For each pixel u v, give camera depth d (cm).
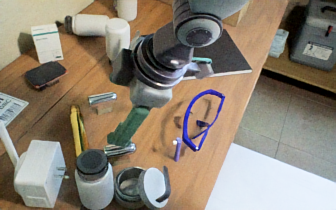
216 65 74.3
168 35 35.1
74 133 55.4
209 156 57.6
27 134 57.1
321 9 169.6
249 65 75.5
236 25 87.8
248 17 92.8
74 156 54.9
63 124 59.4
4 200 48.4
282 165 66.1
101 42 77.8
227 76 73.5
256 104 180.4
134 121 42.4
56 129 58.4
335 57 171.9
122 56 38.6
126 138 45.4
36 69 66.3
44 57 69.7
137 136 59.1
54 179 47.4
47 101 62.9
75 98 64.2
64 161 54.0
